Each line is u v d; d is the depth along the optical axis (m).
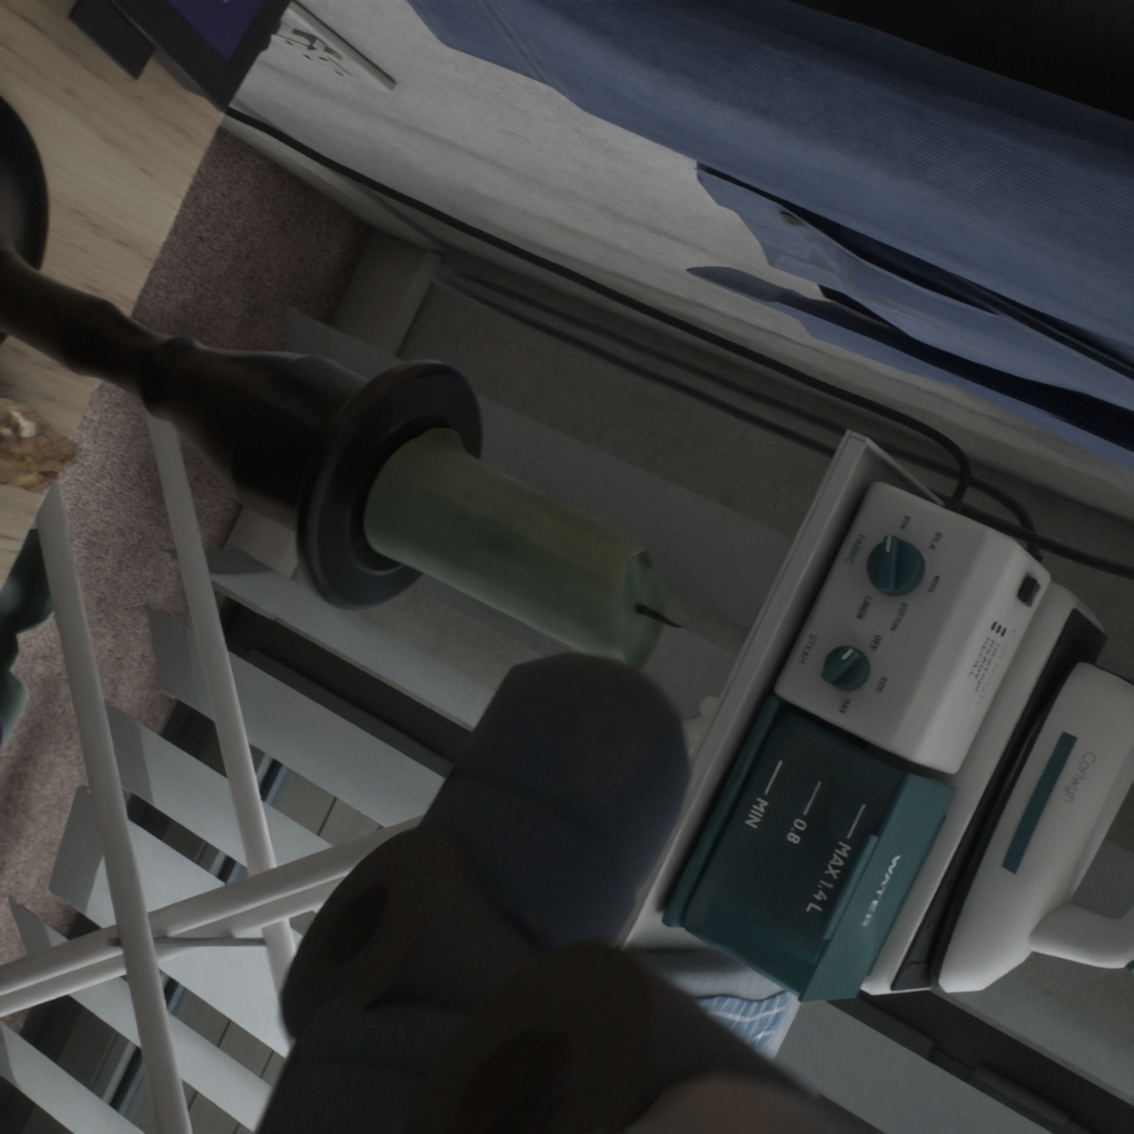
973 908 1.317
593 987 0.085
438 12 0.690
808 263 0.883
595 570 0.369
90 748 1.496
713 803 1.247
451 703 1.802
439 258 2.047
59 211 0.532
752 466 1.848
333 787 1.912
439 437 0.403
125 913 1.452
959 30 0.648
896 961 1.297
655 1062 0.078
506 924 0.132
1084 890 1.539
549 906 0.133
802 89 0.578
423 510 0.388
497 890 0.133
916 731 1.191
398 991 0.126
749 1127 0.074
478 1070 0.086
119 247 0.557
